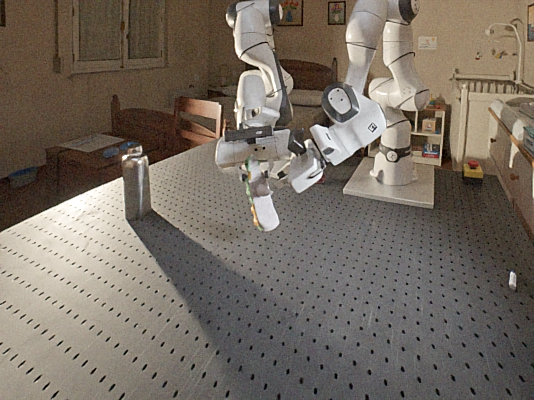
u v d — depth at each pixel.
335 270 0.589
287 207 0.849
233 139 0.663
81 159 1.659
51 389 0.412
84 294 0.526
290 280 0.558
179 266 0.583
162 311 0.487
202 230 0.709
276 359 0.416
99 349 0.442
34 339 0.469
